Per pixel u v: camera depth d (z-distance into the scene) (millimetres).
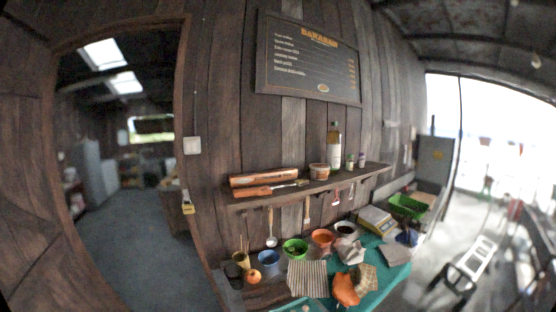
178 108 507
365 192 1154
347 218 1093
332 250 764
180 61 473
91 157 1721
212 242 644
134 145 3215
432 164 1488
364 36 926
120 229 1488
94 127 2207
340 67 824
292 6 638
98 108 2309
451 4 386
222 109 592
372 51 987
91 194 1631
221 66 557
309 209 886
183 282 1056
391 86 1171
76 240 280
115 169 2743
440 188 1316
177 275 1120
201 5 448
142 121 3339
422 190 1562
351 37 859
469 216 1436
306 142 801
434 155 1457
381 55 1055
